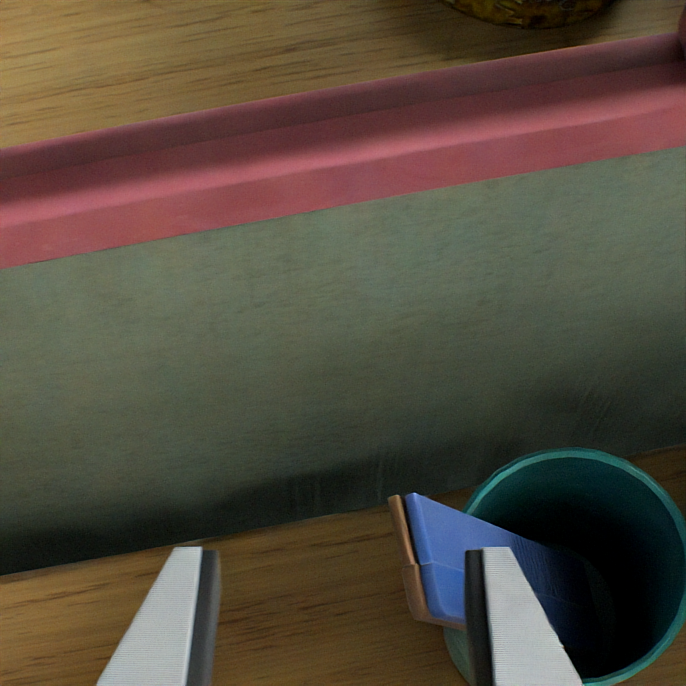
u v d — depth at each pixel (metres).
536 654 0.187
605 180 0.420
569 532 0.578
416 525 0.435
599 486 0.529
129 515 0.631
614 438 0.672
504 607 0.195
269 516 0.676
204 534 0.682
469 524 0.474
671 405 0.642
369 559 0.595
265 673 0.581
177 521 0.654
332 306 0.465
